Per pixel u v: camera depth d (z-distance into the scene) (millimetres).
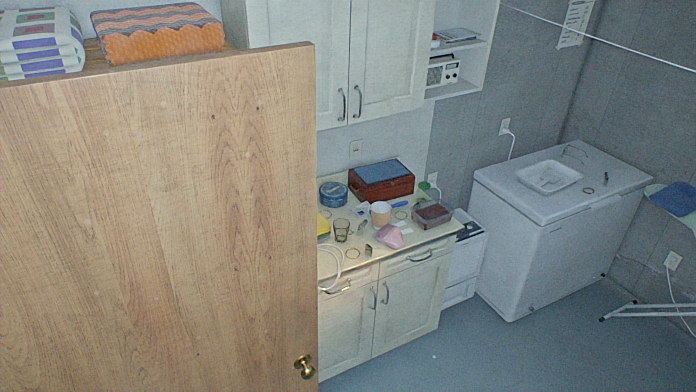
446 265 2487
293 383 1640
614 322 2992
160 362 1286
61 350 1114
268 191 1162
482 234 2747
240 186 1116
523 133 3156
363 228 2294
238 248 1210
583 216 2652
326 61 1811
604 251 3040
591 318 3015
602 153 3037
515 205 2609
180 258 1140
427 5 1892
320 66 1805
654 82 2721
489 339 2863
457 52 2425
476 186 2859
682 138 2665
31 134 847
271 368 1536
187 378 1370
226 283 1253
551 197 2614
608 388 2609
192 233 1120
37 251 963
